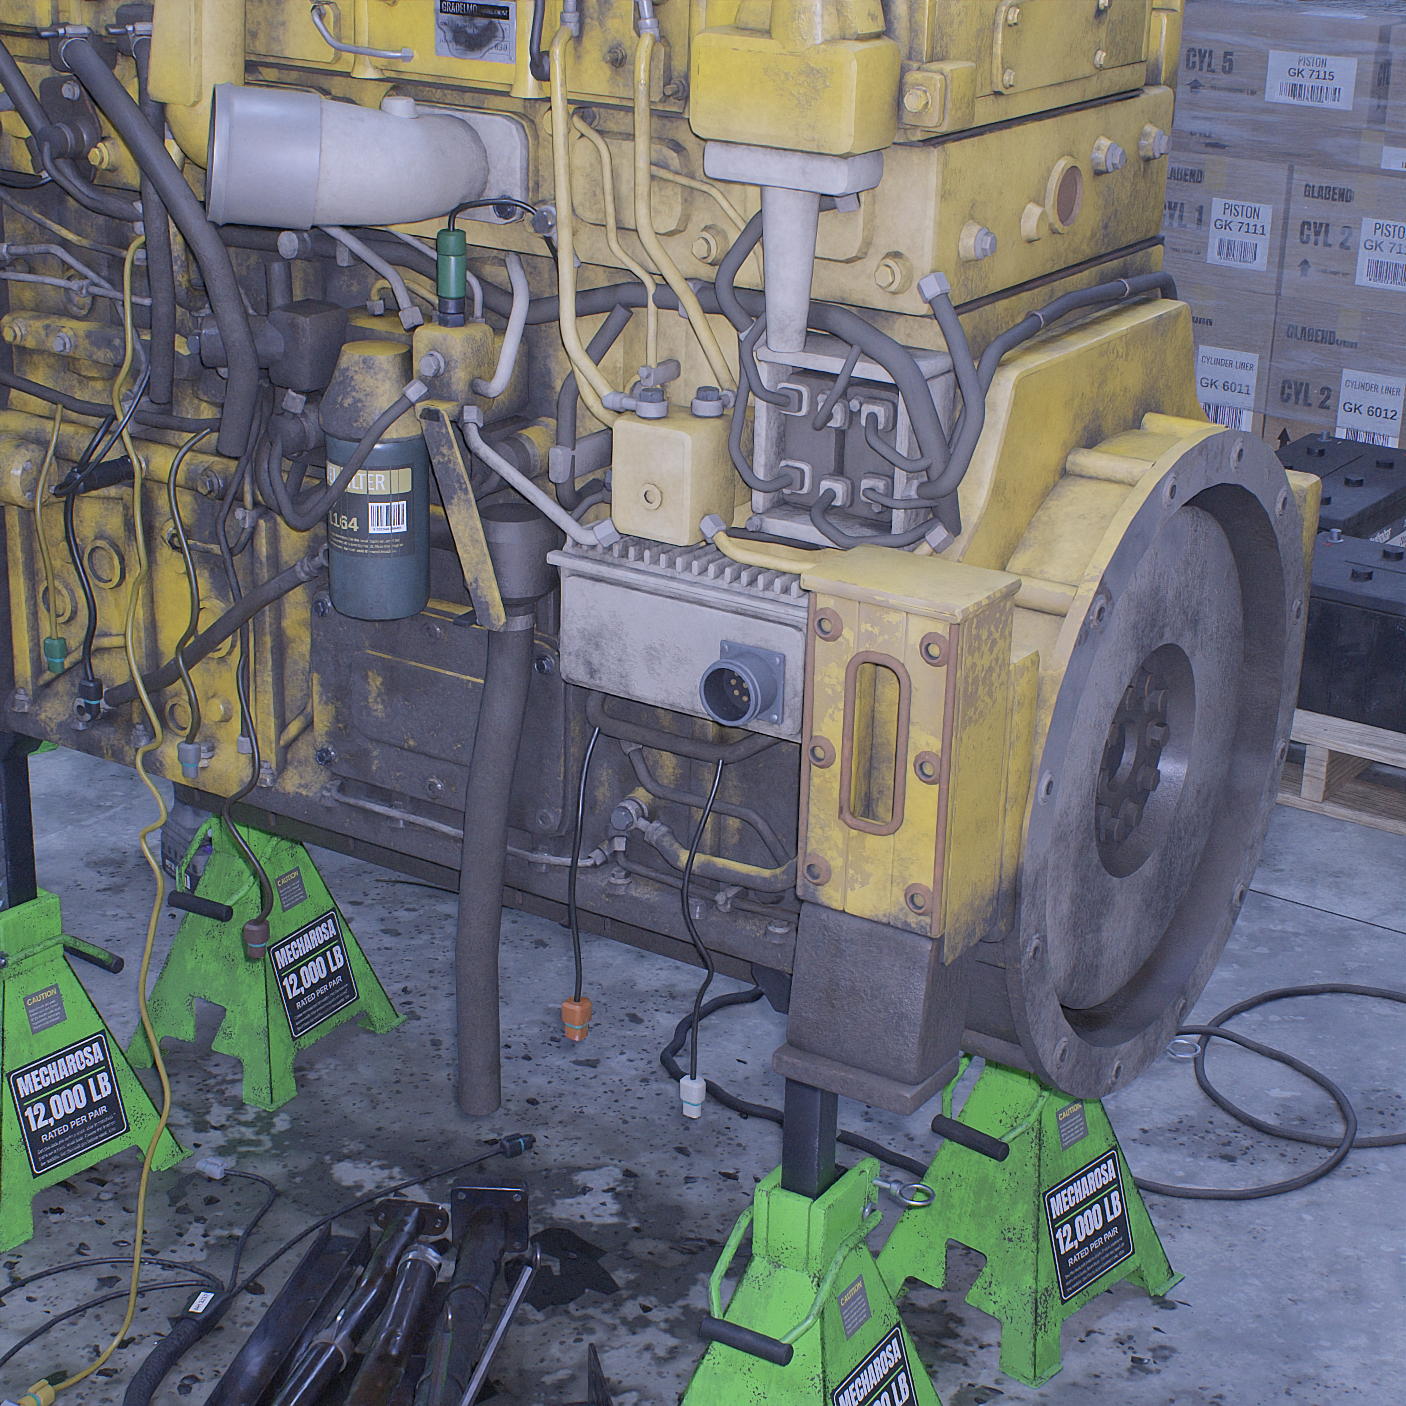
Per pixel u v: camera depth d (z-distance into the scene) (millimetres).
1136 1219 2877
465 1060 2478
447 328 2247
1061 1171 2779
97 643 2718
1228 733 2546
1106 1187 2836
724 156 1996
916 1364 2551
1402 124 5170
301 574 2483
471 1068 2479
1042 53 2121
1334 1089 3323
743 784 2318
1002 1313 2765
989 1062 2792
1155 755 2460
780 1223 2420
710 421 2133
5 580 2775
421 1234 2970
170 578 2645
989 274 2142
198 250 2266
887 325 2133
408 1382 2665
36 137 2490
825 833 2044
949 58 2004
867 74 1914
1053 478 2215
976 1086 2806
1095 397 2253
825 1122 2395
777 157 1971
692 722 2310
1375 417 5356
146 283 2581
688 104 2085
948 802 1975
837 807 2030
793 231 2001
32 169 2571
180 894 3225
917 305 2070
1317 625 4206
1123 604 2244
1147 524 2176
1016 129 2131
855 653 1980
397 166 2138
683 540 2135
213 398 2564
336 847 2743
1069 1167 2790
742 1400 2451
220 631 2545
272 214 2135
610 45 2112
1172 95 2380
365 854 2720
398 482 2305
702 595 2149
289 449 2356
